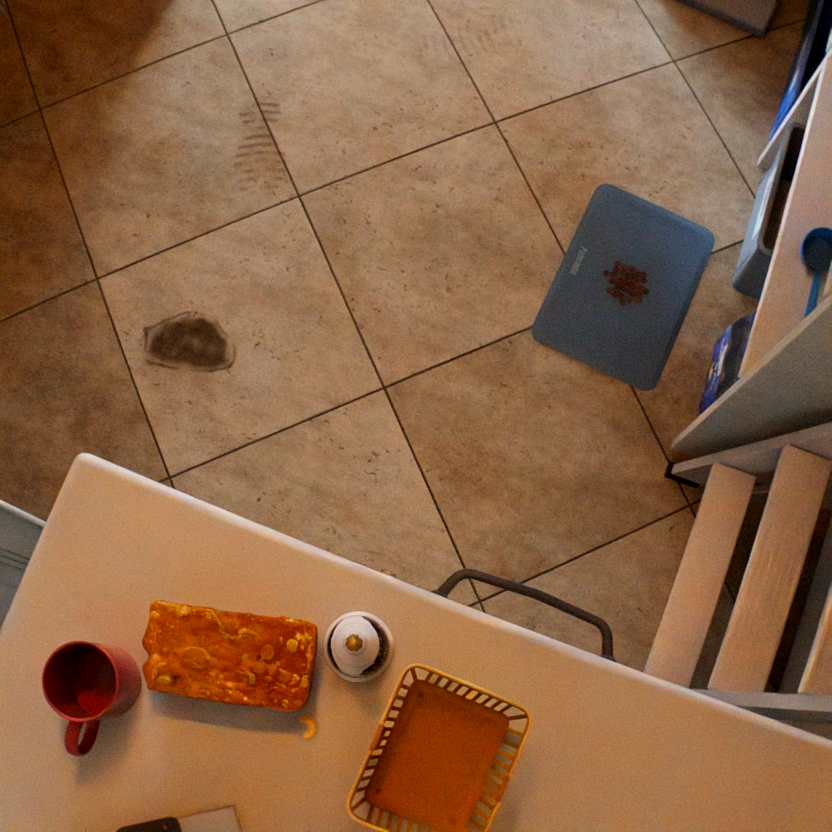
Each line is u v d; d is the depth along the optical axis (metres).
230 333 2.064
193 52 2.224
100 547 1.109
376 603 1.102
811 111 1.742
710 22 2.277
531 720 0.995
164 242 2.109
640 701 1.082
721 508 1.756
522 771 1.062
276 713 1.071
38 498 1.974
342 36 2.240
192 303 2.078
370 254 2.111
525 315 2.087
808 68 2.248
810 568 1.974
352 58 2.226
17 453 1.995
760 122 2.214
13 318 2.063
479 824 0.993
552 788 1.058
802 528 1.496
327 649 1.053
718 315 2.098
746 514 1.998
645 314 2.090
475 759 1.061
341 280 2.096
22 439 2.002
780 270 1.650
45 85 2.199
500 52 2.238
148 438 2.009
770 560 1.488
